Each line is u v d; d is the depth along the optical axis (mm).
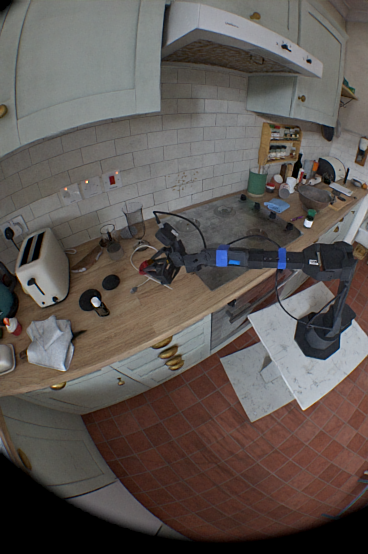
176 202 1035
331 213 1141
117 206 824
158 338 498
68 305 513
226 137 999
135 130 691
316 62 476
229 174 1166
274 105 812
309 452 551
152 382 804
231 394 982
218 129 939
